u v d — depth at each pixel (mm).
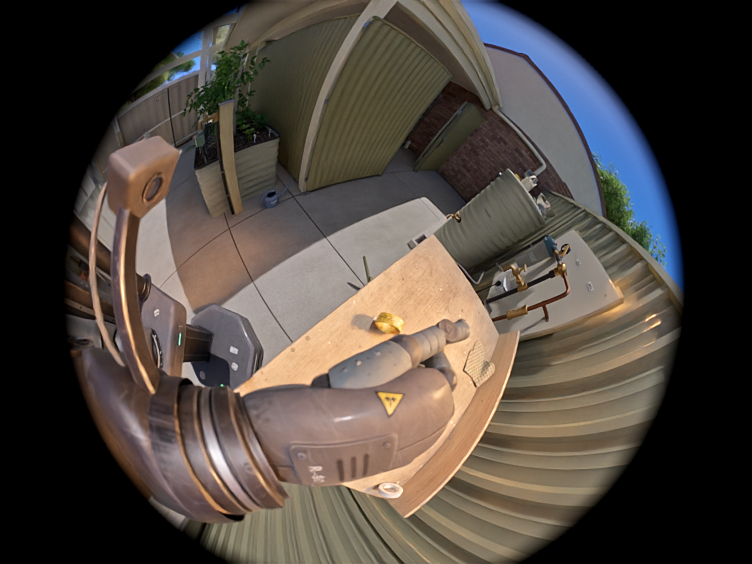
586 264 287
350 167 1469
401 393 56
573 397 130
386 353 74
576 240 407
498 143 1645
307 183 1292
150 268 471
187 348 354
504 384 348
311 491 338
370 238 1553
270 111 902
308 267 1227
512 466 129
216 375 528
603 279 160
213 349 572
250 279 1009
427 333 94
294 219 1305
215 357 563
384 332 367
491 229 1148
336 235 1418
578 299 282
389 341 86
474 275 1725
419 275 465
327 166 1253
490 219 1107
